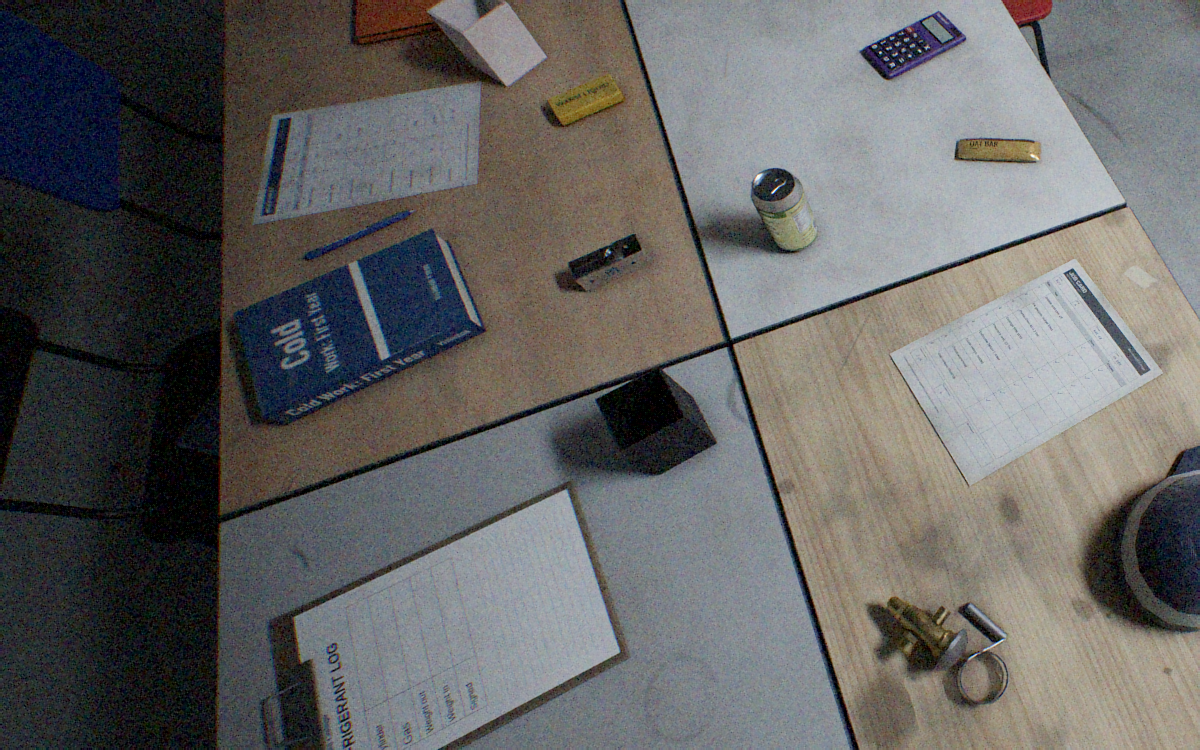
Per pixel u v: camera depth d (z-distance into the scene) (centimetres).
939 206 100.3
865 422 86.5
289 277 92.5
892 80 110.0
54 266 173.6
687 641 75.6
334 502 80.6
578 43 111.4
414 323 86.8
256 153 100.7
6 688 135.4
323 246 93.5
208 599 143.0
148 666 137.6
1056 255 97.4
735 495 82.3
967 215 99.8
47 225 178.4
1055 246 98.0
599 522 80.5
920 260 96.4
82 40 204.6
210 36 206.7
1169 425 87.4
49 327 166.8
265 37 110.0
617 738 71.6
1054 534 81.4
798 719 72.8
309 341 85.4
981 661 75.6
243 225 95.6
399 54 109.3
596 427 85.2
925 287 94.7
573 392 87.0
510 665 73.7
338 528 79.4
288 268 93.1
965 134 105.9
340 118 103.6
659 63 110.1
